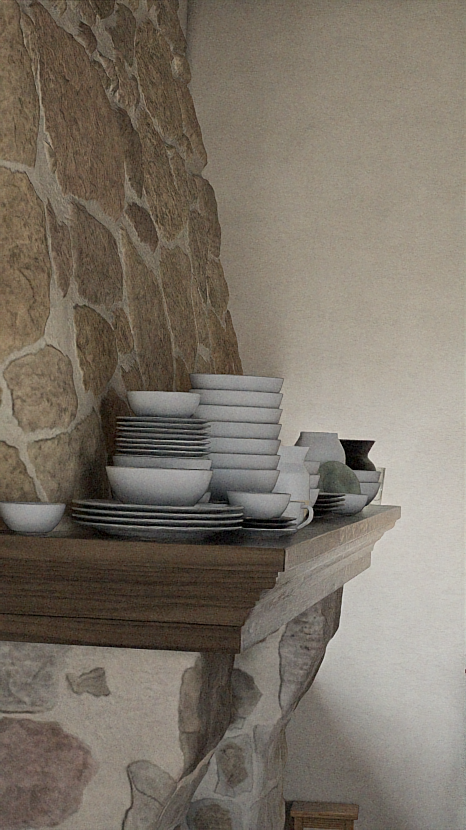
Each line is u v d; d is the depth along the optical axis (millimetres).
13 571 2583
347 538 3355
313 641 4132
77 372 2927
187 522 2545
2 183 2869
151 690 2619
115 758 2626
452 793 8377
